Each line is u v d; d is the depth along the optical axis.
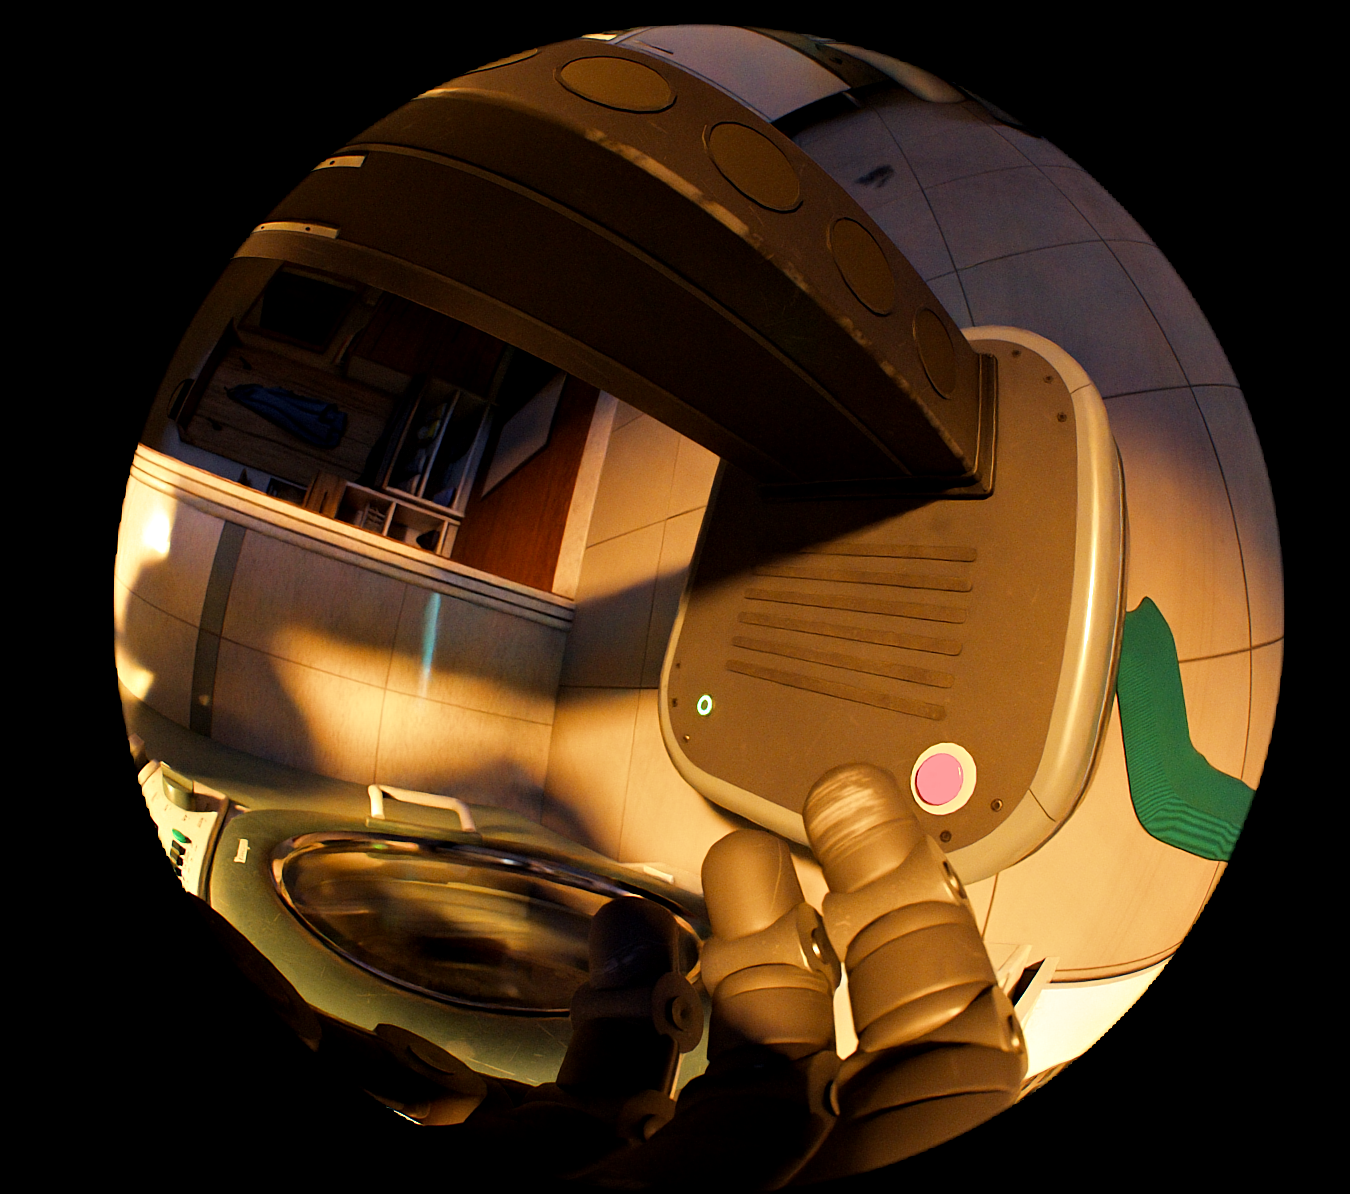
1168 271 0.311
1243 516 0.288
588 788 1.032
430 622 1.022
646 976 0.067
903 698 0.352
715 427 0.394
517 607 1.149
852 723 0.378
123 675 0.403
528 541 1.598
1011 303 0.589
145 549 0.506
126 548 0.430
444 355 2.349
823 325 0.235
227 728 0.666
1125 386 0.442
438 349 2.569
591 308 0.265
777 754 0.420
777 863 0.075
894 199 0.815
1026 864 0.433
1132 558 0.425
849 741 0.376
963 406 0.319
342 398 2.172
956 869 0.287
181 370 1.243
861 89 1.042
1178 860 0.281
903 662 0.361
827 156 1.044
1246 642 0.275
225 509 0.682
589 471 1.397
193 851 0.186
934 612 0.351
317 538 0.842
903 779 0.335
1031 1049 0.246
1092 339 0.481
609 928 0.074
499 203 0.175
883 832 0.059
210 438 1.575
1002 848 0.269
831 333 0.239
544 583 1.423
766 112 1.084
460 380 2.417
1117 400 0.453
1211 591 0.332
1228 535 0.313
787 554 0.470
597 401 1.511
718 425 0.386
